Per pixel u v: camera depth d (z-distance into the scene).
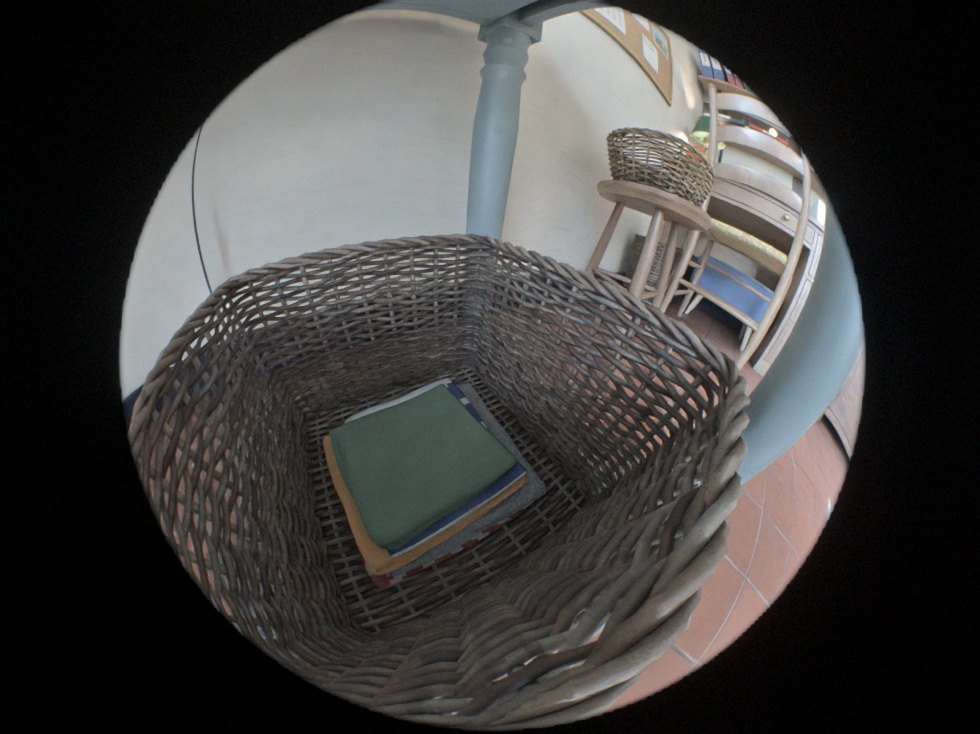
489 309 0.329
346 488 0.184
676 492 0.073
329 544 0.157
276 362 0.209
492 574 0.166
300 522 0.138
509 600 0.088
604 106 0.360
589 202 0.572
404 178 0.308
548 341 0.239
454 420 0.250
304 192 0.227
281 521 0.112
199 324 0.079
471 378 0.398
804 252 0.293
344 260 0.210
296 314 0.203
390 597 0.131
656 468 0.112
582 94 0.316
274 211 0.212
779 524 0.132
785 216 0.282
